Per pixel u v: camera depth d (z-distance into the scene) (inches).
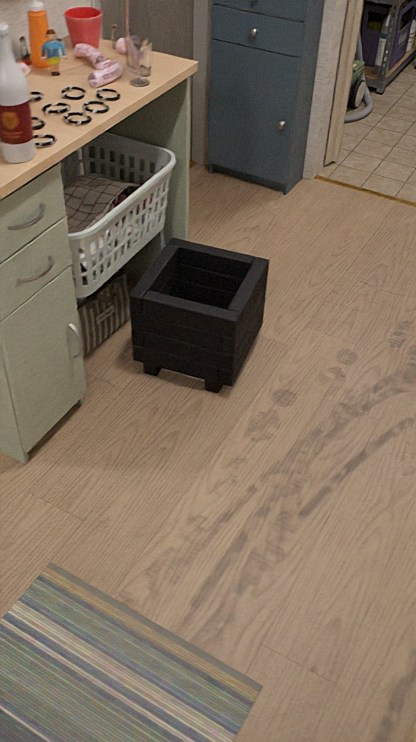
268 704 64.73
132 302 87.68
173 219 97.97
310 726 63.44
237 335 86.47
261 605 71.71
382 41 158.36
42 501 80.17
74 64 81.44
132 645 68.21
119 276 96.65
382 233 121.65
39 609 70.63
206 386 92.81
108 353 98.17
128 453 85.48
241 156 128.84
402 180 135.08
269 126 122.59
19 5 80.50
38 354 76.95
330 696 65.38
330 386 94.55
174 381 94.52
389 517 79.74
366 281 111.62
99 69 76.34
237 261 93.06
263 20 112.27
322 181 134.07
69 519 78.53
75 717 63.34
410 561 75.76
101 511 79.39
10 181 62.19
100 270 87.13
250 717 63.87
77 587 72.45
